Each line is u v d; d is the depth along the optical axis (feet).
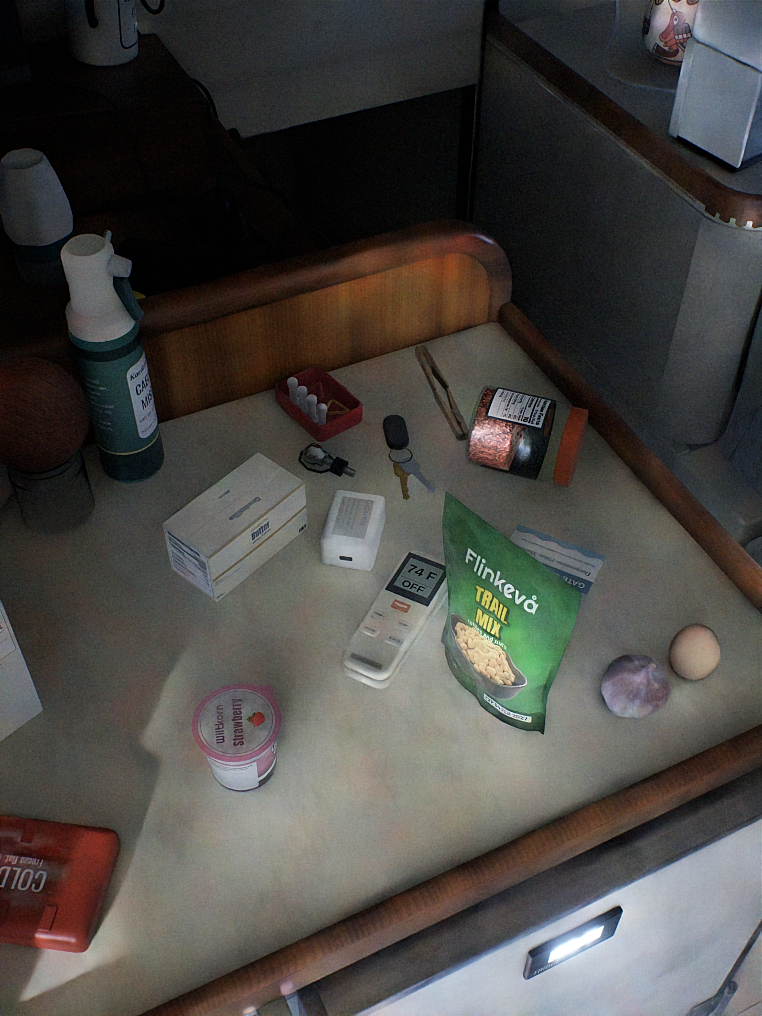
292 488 3.377
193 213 4.756
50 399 3.160
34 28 5.088
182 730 3.041
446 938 2.755
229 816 2.866
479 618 2.887
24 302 4.503
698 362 5.727
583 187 6.068
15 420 3.125
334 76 6.251
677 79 6.030
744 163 5.342
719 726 3.048
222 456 3.774
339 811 2.875
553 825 2.761
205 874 2.759
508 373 4.070
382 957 2.723
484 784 2.928
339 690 3.129
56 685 3.141
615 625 3.284
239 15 5.776
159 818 2.862
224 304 3.652
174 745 3.009
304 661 3.197
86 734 3.033
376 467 3.737
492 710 3.061
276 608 3.328
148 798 2.901
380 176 8.474
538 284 6.859
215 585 3.290
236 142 5.625
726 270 5.308
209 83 5.953
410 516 3.584
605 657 3.205
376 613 3.220
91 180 4.907
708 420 5.996
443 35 6.381
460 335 4.222
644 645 3.234
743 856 3.200
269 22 5.872
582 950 3.043
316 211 10.053
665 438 6.155
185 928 2.666
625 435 3.726
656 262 5.680
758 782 3.047
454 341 4.198
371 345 4.109
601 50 6.270
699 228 5.285
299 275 3.724
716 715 3.072
